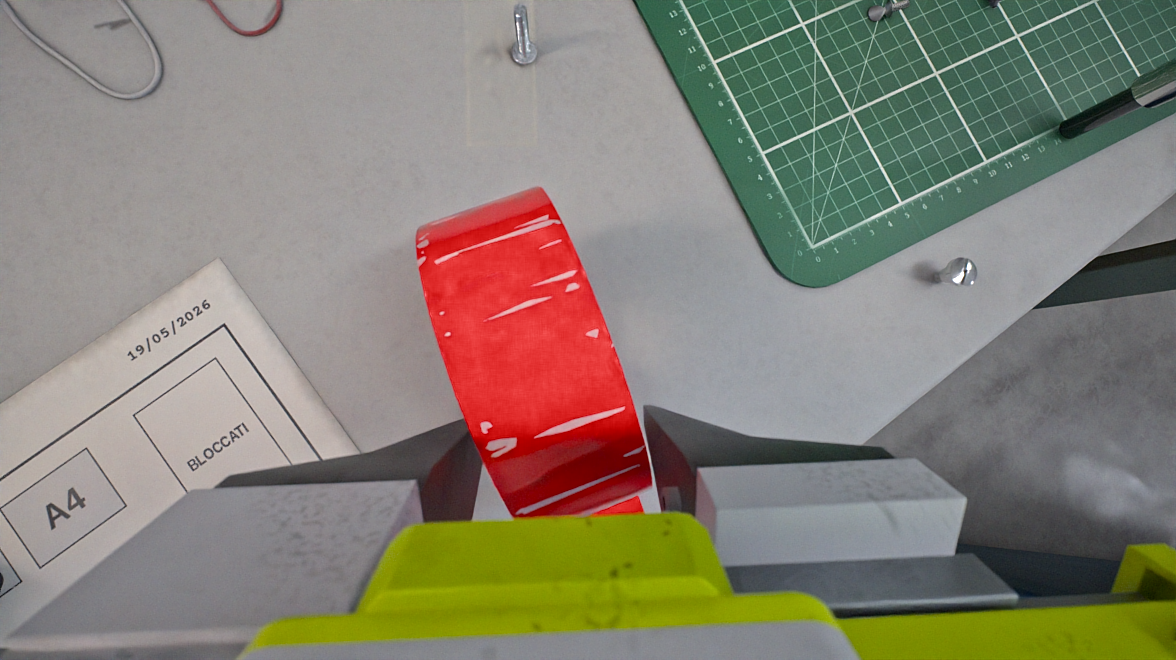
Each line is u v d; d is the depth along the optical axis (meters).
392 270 0.212
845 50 0.232
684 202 0.223
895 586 0.067
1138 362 1.192
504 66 0.224
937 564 0.071
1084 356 1.186
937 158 0.229
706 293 0.219
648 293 0.217
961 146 0.231
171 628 0.053
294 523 0.069
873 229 0.224
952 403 1.154
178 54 0.216
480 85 0.223
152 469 0.197
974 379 1.163
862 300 0.223
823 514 0.070
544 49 0.226
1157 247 0.497
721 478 0.077
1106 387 1.181
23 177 0.207
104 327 0.202
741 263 0.221
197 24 0.218
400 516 0.071
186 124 0.213
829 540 0.071
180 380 0.202
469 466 0.116
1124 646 0.059
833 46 0.232
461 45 0.224
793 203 0.223
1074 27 0.241
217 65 0.217
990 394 1.161
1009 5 0.240
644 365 0.214
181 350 0.203
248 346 0.205
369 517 0.070
